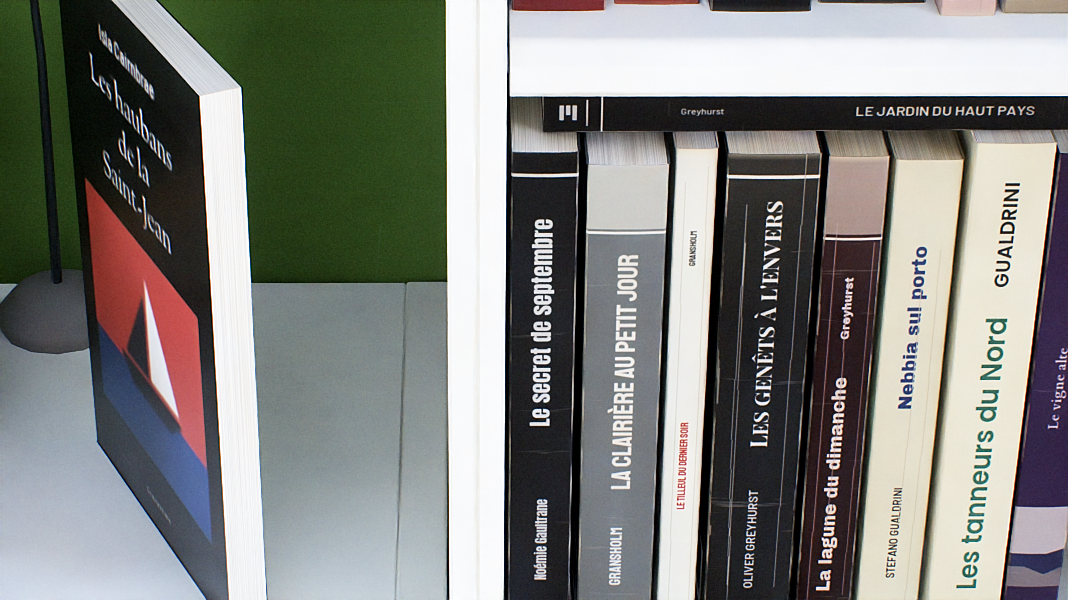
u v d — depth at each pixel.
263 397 1.059
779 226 0.842
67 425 1.040
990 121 0.834
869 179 0.837
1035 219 0.845
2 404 1.052
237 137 0.836
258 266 1.135
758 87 0.791
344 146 1.106
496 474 0.853
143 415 0.964
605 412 0.873
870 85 0.792
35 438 1.032
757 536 0.903
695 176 0.836
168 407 0.933
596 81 0.789
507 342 0.903
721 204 0.850
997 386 0.877
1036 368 0.881
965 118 0.833
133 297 0.940
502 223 0.806
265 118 1.099
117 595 0.948
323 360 1.082
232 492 0.900
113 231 0.943
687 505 0.900
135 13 0.873
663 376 0.889
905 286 0.860
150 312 0.926
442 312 1.116
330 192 1.117
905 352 0.873
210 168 0.837
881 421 0.887
